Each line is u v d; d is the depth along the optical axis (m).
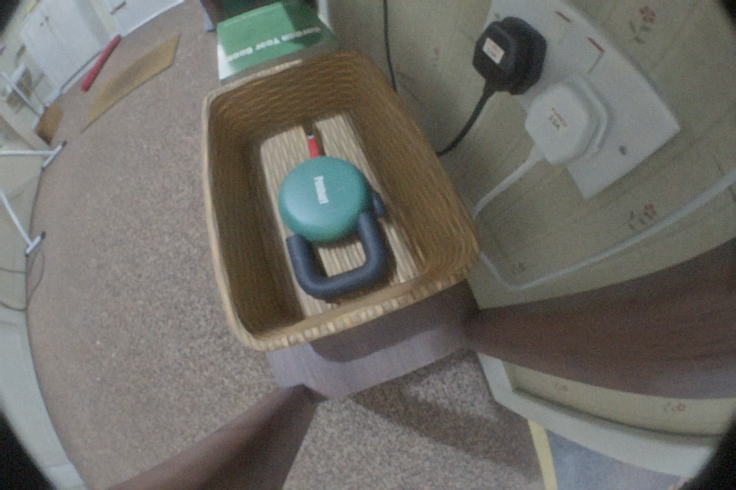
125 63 0.813
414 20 0.266
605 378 0.075
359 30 0.447
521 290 0.275
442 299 0.280
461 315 0.273
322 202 0.269
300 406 0.202
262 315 0.214
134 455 0.265
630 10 0.052
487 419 0.383
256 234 0.280
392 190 0.316
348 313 0.180
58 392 0.249
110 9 0.710
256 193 0.310
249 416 0.148
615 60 0.069
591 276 0.164
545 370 0.129
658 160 0.082
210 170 0.216
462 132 0.214
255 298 0.217
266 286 0.251
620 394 0.123
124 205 0.517
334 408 0.394
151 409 0.342
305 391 0.238
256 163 0.326
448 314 0.274
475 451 0.356
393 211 0.307
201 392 0.381
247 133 0.327
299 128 0.347
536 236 0.226
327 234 0.265
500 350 0.191
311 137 0.315
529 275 0.253
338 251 0.288
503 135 0.224
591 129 0.091
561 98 0.096
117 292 0.434
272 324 0.215
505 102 0.201
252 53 0.336
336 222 0.263
